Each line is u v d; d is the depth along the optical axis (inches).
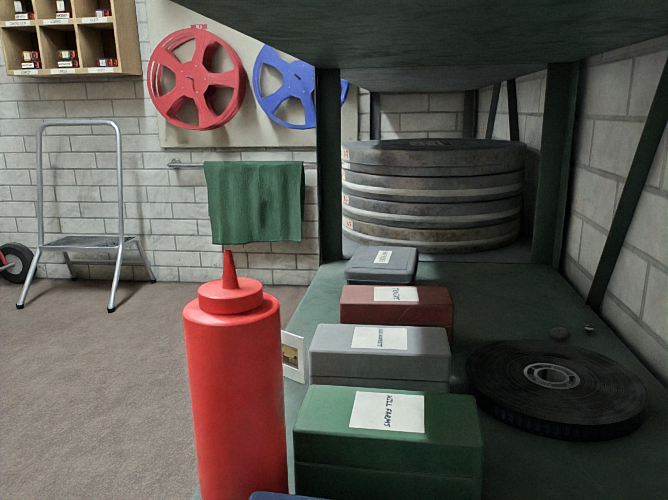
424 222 37.80
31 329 74.89
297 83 79.26
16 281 94.33
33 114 90.04
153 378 60.50
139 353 66.86
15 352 67.71
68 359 65.54
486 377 19.34
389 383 17.98
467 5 13.66
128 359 65.28
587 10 14.66
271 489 12.11
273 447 11.93
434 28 17.50
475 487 13.13
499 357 20.87
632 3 13.76
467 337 24.25
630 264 24.31
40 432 50.57
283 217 85.24
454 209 37.32
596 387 18.53
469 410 14.27
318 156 34.53
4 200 95.23
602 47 24.05
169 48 82.69
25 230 96.28
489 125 63.80
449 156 36.25
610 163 26.94
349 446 13.38
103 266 96.06
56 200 93.80
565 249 34.20
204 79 79.30
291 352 20.46
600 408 17.24
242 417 11.27
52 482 43.67
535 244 35.08
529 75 45.41
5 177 93.97
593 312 26.94
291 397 19.42
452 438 13.08
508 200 39.01
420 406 14.48
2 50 80.88
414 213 37.76
